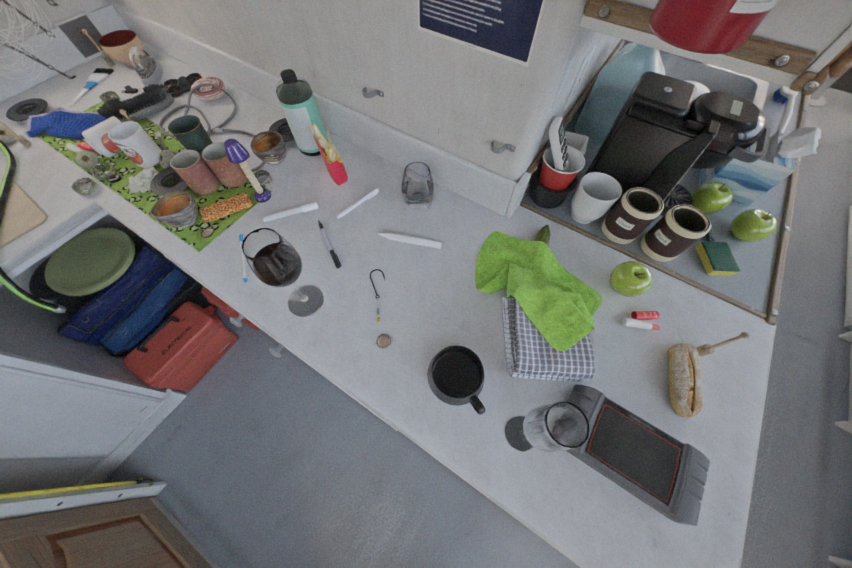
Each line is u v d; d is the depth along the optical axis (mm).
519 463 554
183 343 1327
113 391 1148
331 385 1494
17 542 778
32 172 884
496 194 771
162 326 1307
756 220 729
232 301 699
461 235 787
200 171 781
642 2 438
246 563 1188
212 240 776
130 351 1363
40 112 978
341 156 919
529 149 669
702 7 329
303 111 799
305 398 1466
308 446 1373
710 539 505
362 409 1445
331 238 781
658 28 368
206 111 1015
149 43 1190
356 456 1356
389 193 852
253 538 1223
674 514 490
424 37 596
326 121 935
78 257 1260
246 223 802
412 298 704
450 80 631
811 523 1252
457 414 591
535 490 535
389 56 669
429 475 1324
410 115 757
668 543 503
